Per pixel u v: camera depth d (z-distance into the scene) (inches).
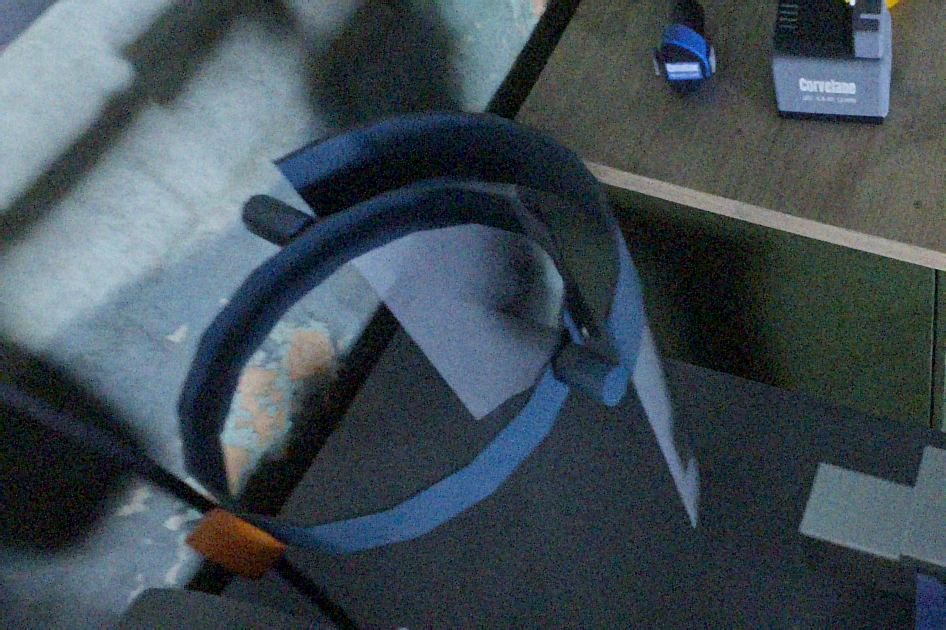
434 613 25.03
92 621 23.42
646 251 34.94
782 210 30.78
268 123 25.10
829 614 25.00
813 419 27.91
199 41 23.21
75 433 16.11
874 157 31.94
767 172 31.56
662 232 33.71
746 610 25.05
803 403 28.18
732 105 33.00
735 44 34.43
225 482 18.31
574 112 32.65
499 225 21.37
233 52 23.95
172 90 22.78
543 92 33.04
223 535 16.77
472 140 21.35
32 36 20.22
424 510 17.57
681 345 39.70
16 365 20.91
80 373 22.10
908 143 32.26
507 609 25.07
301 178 20.47
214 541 16.70
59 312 21.42
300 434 27.73
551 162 21.19
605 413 27.95
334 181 20.96
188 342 24.00
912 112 32.96
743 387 28.43
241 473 26.11
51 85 20.61
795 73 31.19
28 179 20.57
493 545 25.93
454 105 31.51
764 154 31.94
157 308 23.18
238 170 24.59
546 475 26.95
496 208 20.89
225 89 23.88
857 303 33.67
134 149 22.33
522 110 32.62
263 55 24.67
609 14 34.98
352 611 25.08
